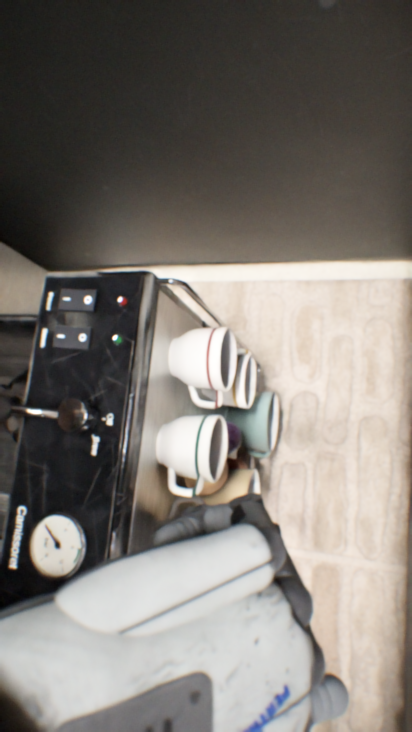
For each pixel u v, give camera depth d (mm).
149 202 674
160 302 439
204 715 123
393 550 720
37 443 423
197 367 445
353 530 741
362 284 807
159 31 395
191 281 907
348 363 787
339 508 748
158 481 453
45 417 400
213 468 464
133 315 418
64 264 950
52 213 737
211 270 899
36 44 420
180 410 499
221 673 128
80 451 409
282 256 810
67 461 411
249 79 436
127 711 114
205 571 134
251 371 582
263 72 426
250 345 846
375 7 356
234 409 653
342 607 727
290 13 367
